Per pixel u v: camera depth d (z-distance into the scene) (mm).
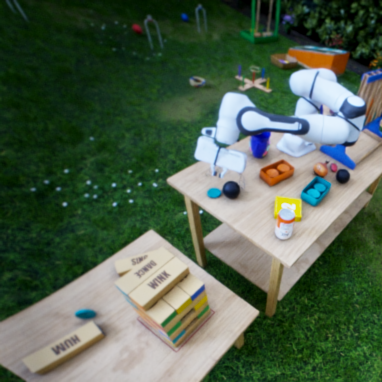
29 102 1734
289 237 1066
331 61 3368
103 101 1993
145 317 807
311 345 1502
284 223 984
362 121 1078
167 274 769
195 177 1094
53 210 1398
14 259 1210
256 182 1187
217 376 1259
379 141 1716
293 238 1085
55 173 1523
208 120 2269
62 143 1655
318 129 995
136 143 1865
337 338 1573
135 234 1490
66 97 1888
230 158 1009
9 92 1743
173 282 778
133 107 2066
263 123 895
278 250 1033
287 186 1233
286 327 1498
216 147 982
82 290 877
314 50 3449
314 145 1461
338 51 3519
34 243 1276
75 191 1477
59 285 1212
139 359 832
